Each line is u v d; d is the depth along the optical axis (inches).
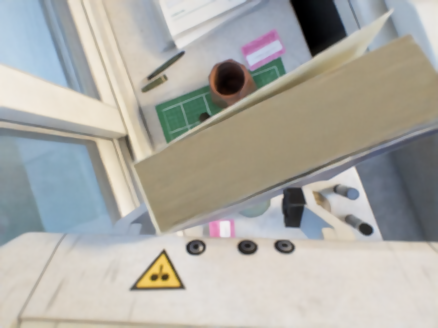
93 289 4.04
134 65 23.84
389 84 3.84
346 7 17.11
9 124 13.01
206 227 22.90
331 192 21.17
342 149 3.79
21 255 4.56
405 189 57.34
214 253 4.48
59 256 4.52
